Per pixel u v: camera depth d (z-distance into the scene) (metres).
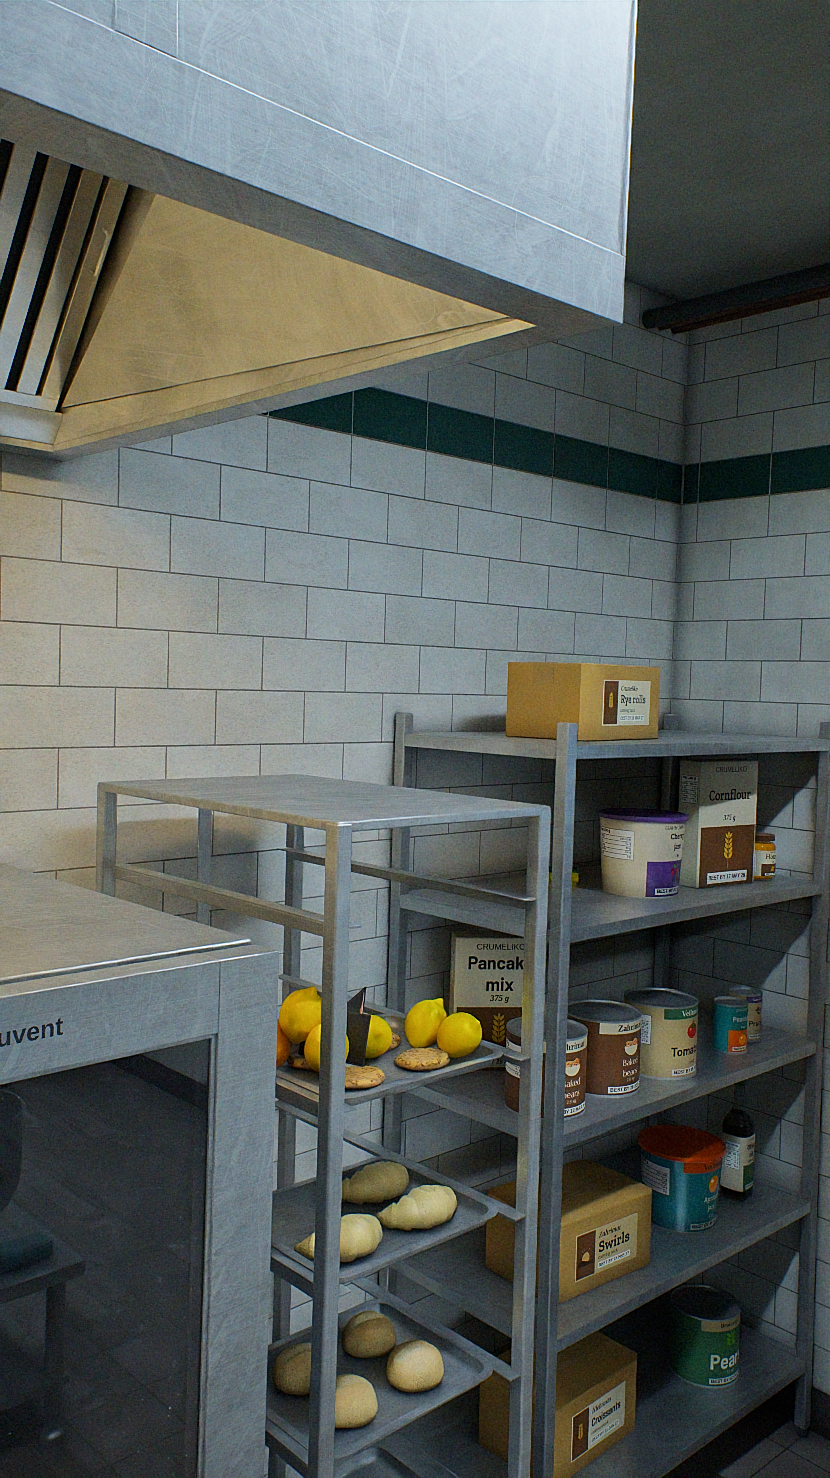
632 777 2.982
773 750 2.556
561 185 1.035
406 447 2.404
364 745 2.371
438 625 2.493
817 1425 2.813
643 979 3.060
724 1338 2.663
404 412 2.391
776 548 2.864
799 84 1.937
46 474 1.888
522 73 0.994
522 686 2.354
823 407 2.775
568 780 2.090
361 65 0.879
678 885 2.503
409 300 1.213
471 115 0.957
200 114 0.786
